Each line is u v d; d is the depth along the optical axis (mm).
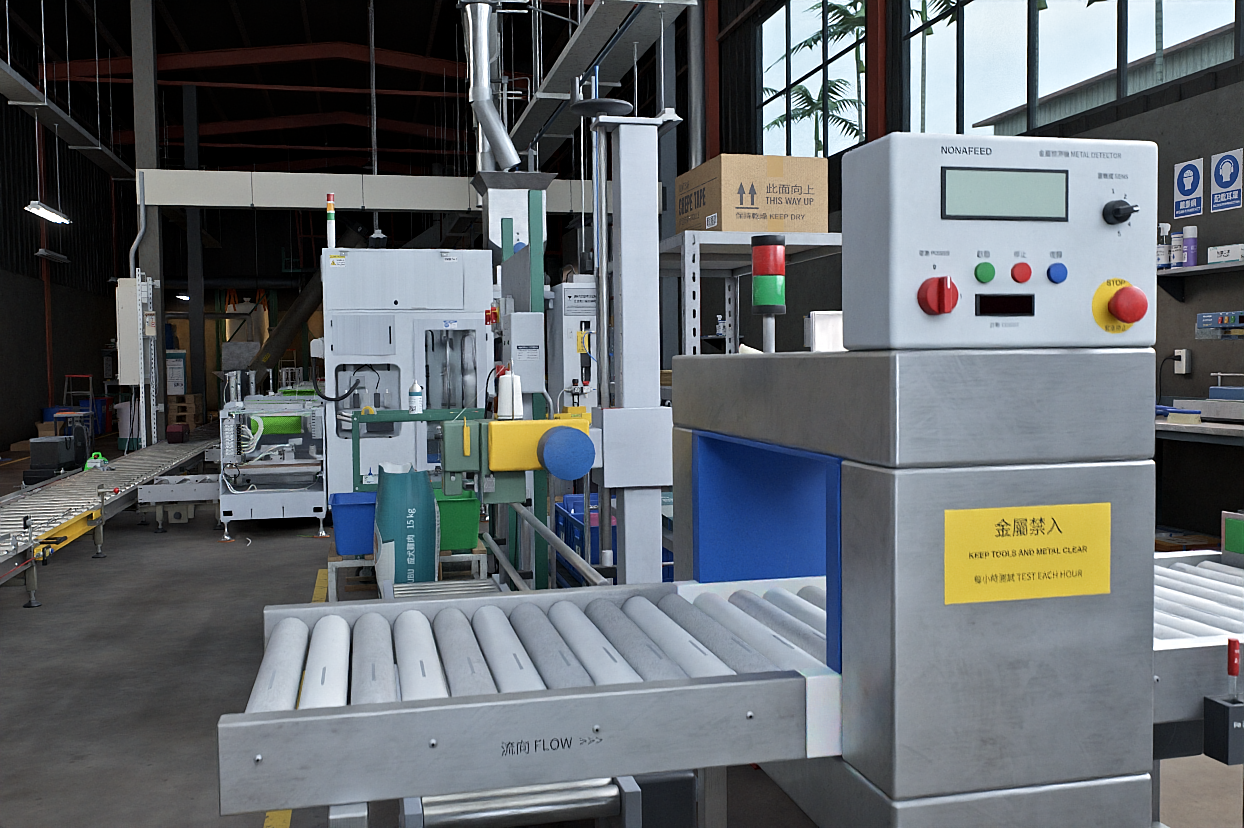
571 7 14707
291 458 7356
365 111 22895
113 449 14908
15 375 15308
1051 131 6904
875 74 9071
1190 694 1424
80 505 6522
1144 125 6028
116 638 4545
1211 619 1625
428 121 23178
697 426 1846
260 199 12675
